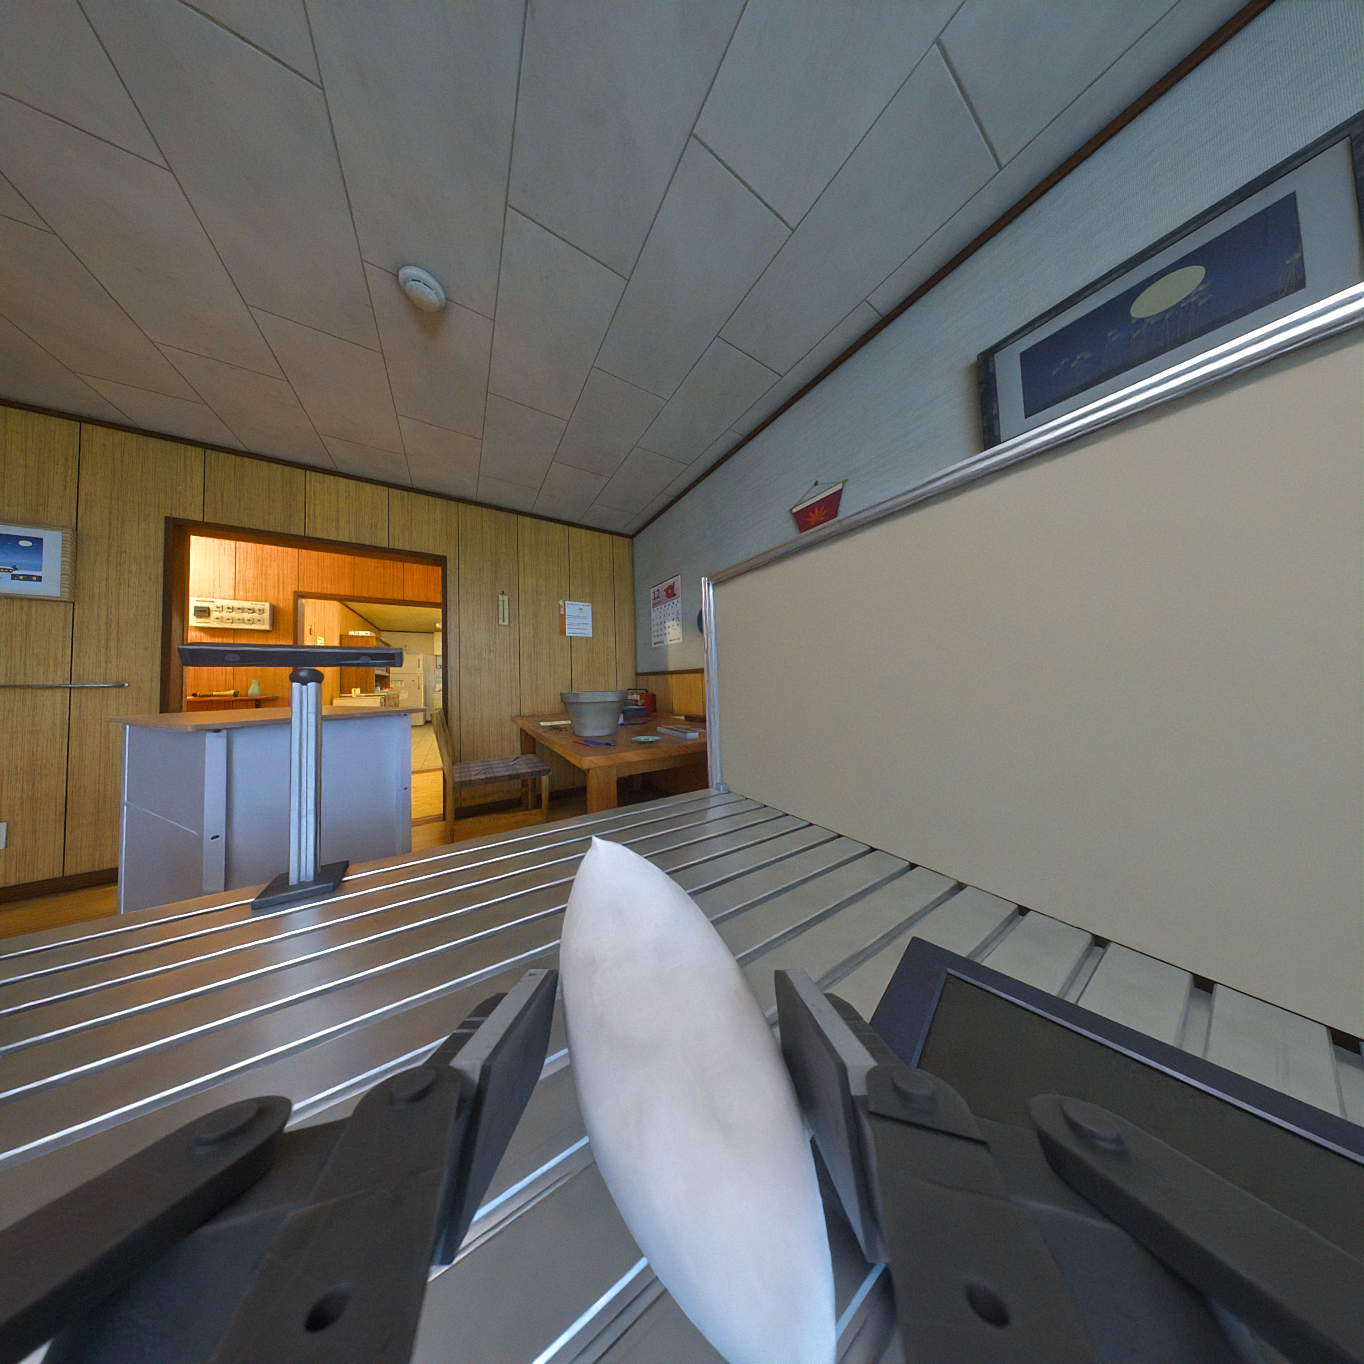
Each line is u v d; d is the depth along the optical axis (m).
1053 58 0.630
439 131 0.700
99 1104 0.186
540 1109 0.180
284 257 0.899
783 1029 0.079
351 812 1.009
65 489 1.378
